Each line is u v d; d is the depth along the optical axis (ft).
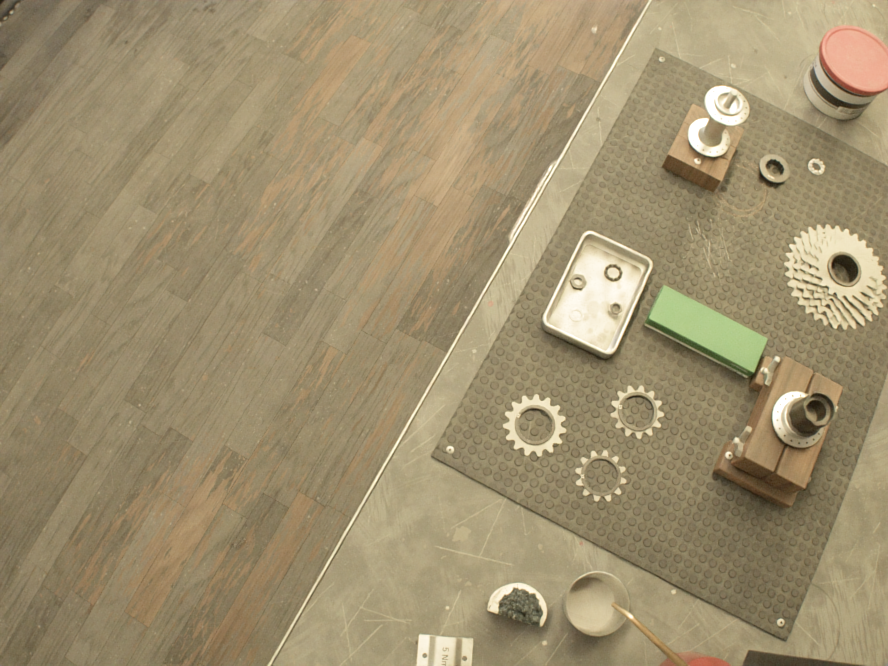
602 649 2.484
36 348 5.630
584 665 2.467
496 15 6.658
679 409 2.733
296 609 5.094
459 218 6.019
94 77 6.413
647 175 3.027
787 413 2.453
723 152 2.920
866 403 2.749
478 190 6.098
